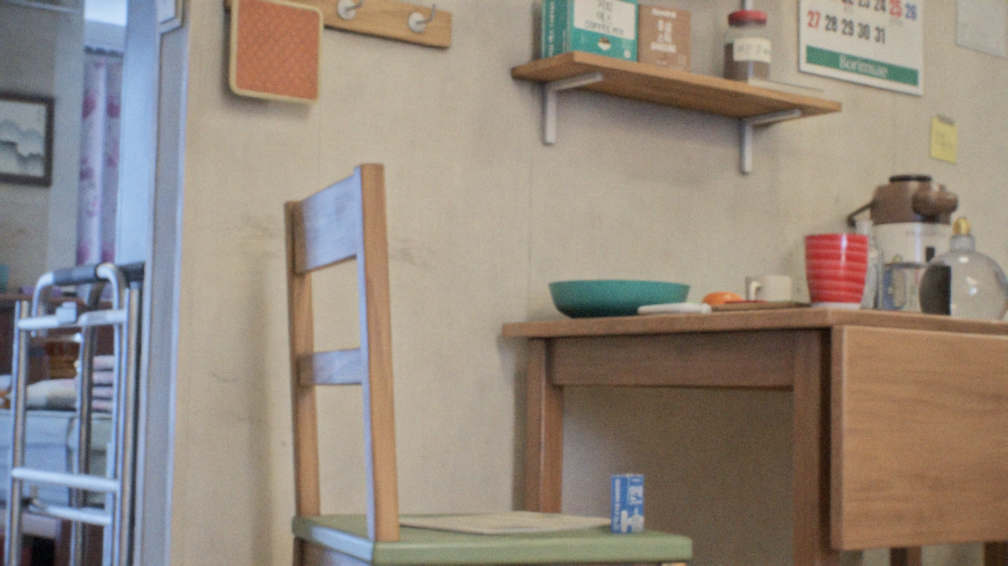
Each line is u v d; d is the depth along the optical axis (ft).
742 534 9.473
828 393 6.693
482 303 8.400
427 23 8.212
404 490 8.047
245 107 7.610
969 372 6.903
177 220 7.421
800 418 6.725
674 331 7.281
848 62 10.230
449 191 8.307
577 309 8.044
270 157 7.679
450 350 8.261
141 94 8.695
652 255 9.148
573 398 8.742
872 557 10.164
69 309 8.370
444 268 8.264
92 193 24.548
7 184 20.574
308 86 7.651
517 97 8.610
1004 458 7.022
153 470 7.477
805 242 6.822
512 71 8.572
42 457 14.526
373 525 5.880
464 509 8.265
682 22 8.926
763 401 9.636
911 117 10.618
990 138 11.129
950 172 10.840
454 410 8.258
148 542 7.472
